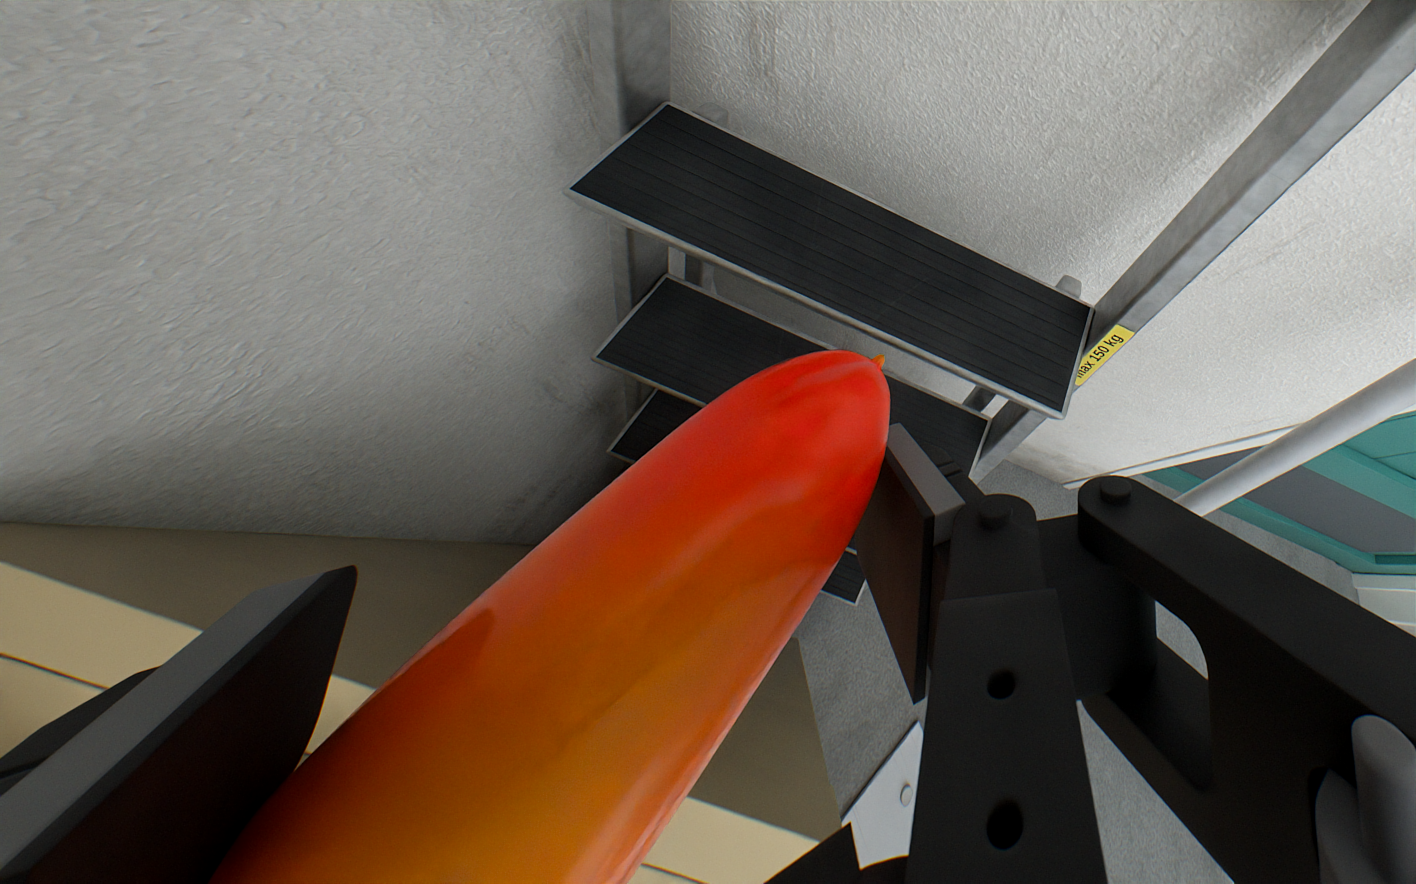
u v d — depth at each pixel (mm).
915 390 487
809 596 65
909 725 780
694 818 208
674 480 64
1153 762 55
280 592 54
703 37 413
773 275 312
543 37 335
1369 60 217
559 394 557
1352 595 1194
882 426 78
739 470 64
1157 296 316
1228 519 1192
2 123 169
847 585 692
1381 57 214
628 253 402
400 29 260
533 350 480
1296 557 1199
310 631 54
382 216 295
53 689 175
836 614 826
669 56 332
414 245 322
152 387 237
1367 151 315
